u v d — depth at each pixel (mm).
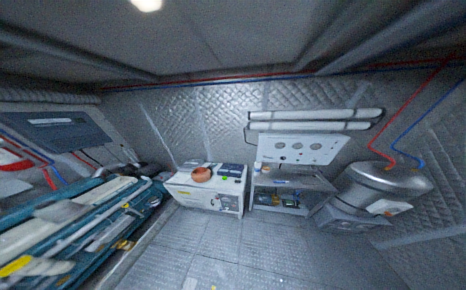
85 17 307
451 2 200
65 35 374
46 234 609
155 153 1448
